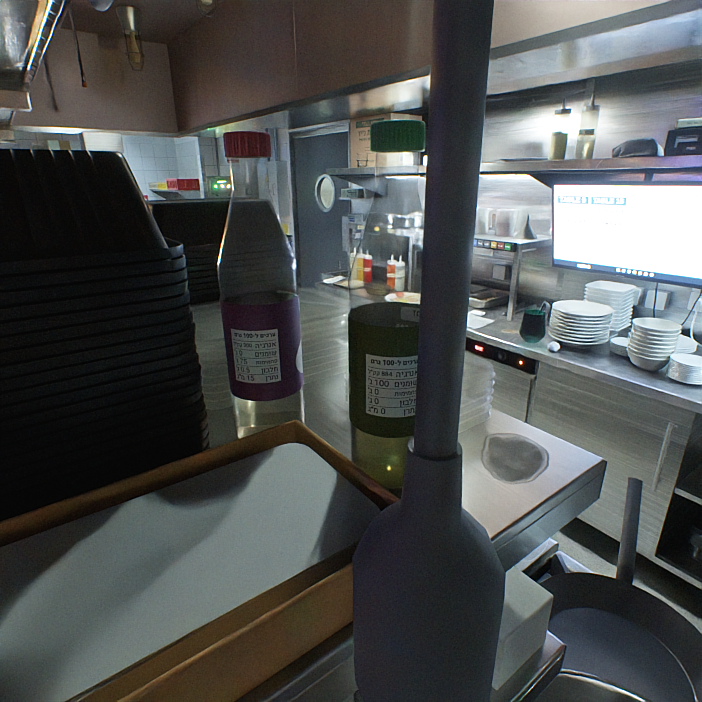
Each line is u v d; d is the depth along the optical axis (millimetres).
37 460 286
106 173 284
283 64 2100
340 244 4414
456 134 94
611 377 1850
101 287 278
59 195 270
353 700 264
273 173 4827
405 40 1502
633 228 1846
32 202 263
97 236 282
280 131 4790
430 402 116
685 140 1743
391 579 125
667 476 1778
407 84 1532
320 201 4574
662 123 2107
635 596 788
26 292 257
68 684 176
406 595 122
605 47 1158
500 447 381
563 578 816
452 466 121
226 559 233
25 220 260
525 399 2261
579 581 817
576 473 348
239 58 2417
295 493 281
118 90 3112
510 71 1412
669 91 2060
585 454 372
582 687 458
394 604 124
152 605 208
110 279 288
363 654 139
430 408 117
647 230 1808
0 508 281
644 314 2344
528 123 2619
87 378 288
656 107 2112
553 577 813
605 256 1989
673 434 1728
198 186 6549
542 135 2569
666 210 1724
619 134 2258
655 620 760
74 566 230
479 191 2983
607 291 2197
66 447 293
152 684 171
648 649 733
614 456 1933
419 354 115
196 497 279
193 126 3137
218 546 241
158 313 302
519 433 403
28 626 199
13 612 206
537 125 2579
